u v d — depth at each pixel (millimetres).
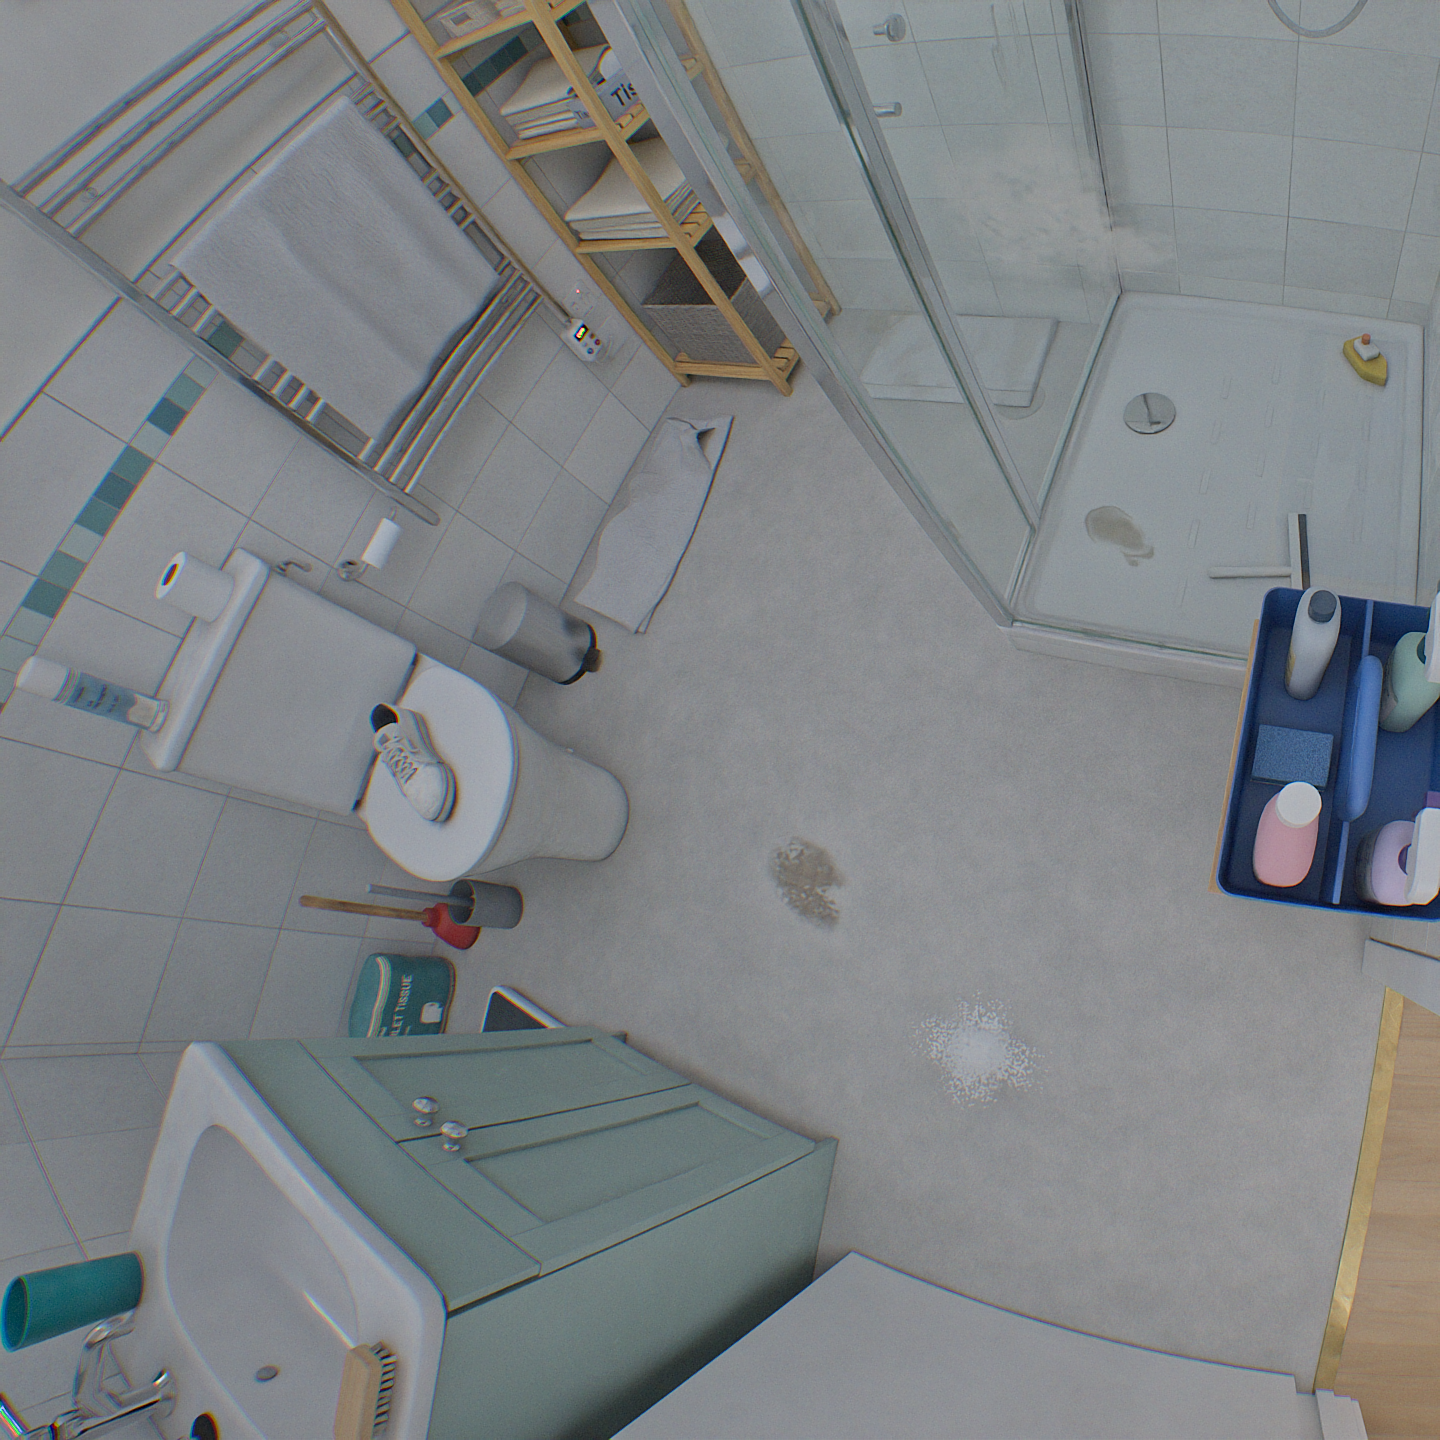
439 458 1071
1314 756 826
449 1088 511
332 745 743
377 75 728
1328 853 773
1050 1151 946
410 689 869
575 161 1267
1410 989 781
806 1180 816
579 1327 349
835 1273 736
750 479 1631
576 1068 744
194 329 500
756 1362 482
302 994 659
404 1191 315
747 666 1385
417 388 926
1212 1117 981
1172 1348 761
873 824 1230
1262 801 837
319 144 630
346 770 766
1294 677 829
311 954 699
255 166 562
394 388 889
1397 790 839
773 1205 723
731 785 1254
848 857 1196
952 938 1130
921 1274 811
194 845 521
